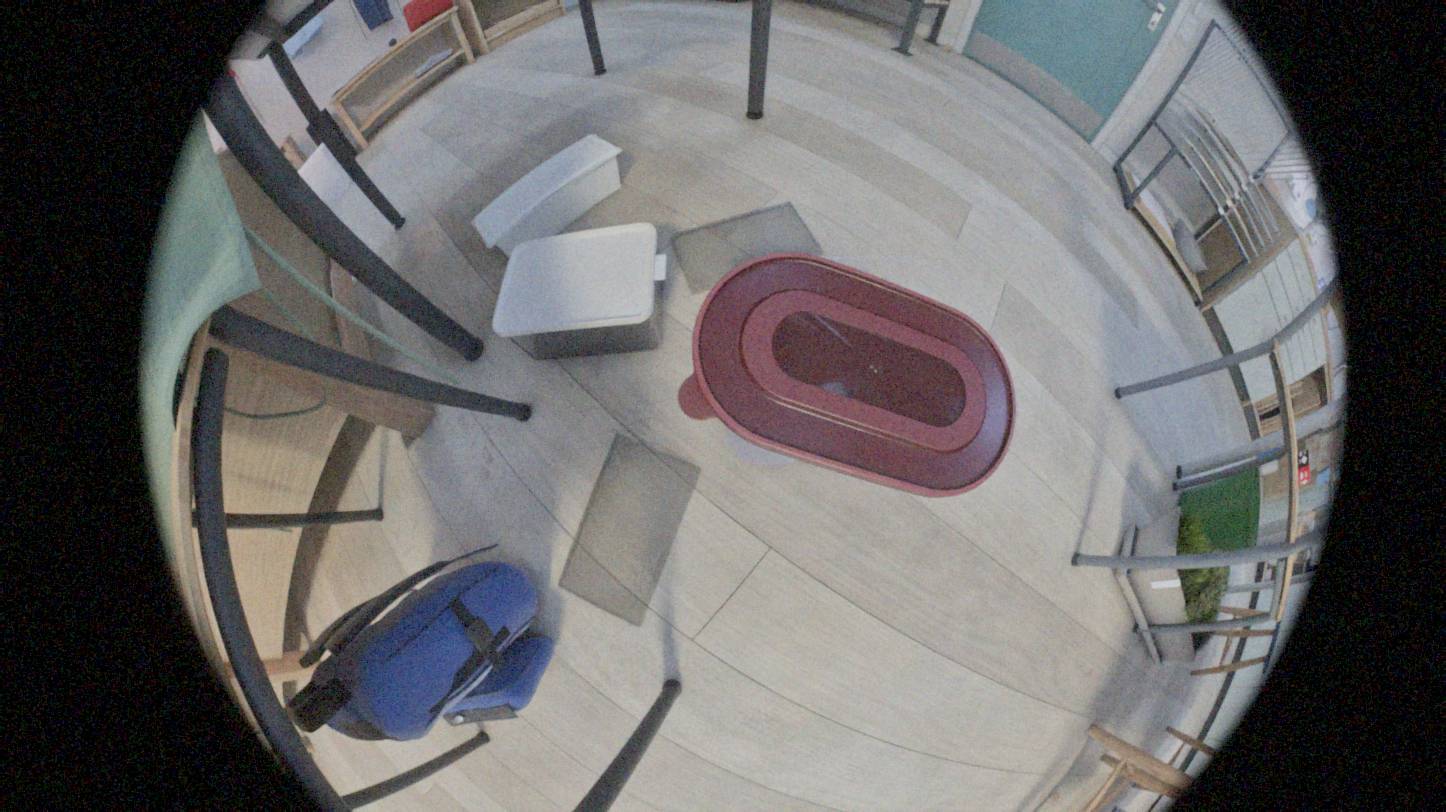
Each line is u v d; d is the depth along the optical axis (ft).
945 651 1.157
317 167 1.676
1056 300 1.868
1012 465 1.475
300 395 0.667
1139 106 1.888
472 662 0.587
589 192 1.831
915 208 2.039
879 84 2.754
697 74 2.639
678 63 2.758
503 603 0.885
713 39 3.076
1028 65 3.101
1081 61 2.236
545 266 1.390
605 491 1.402
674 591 1.271
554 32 3.693
